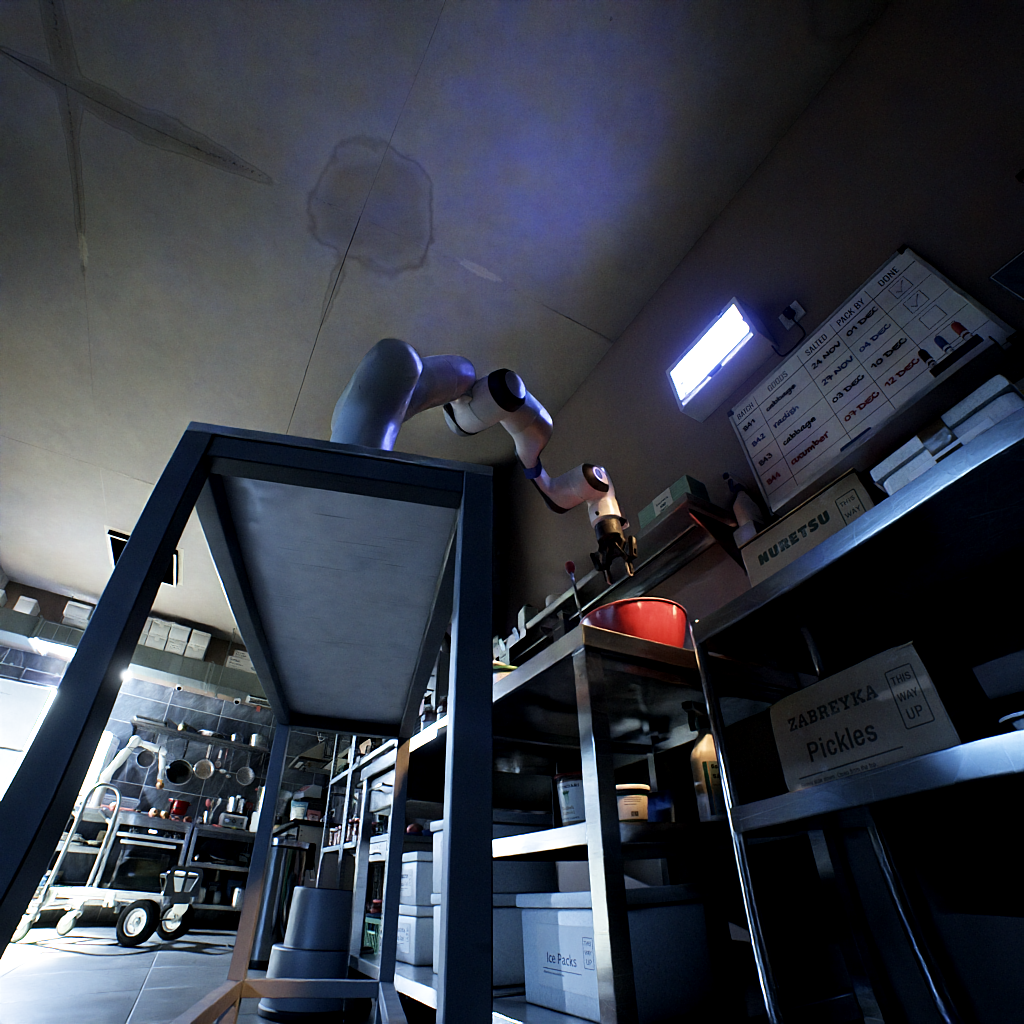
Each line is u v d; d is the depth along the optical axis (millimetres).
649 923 799
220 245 2246
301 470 596
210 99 1772
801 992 850
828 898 924
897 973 837
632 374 2469
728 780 791
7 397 2870
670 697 1313
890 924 869
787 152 1839
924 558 749
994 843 782
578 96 1816
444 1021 308
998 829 784
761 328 1672
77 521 3883
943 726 613
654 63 1716
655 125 1890
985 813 804
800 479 1416
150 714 5148
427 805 1653
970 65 1240
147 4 1552
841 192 1539
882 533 693
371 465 622
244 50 1658
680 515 1600
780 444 1519
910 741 644
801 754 791
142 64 1673
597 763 830
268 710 5862
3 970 2079
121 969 2102
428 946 1386
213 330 2606
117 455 3305
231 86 1744
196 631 5126
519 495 3239
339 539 759
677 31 1634
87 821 4316
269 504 697
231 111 1810
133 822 4106
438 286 2475
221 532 688
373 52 1686
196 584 4630
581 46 1680
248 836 4957
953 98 1256
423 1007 1665
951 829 838
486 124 1901
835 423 1352
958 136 1213
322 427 3172
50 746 351
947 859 829
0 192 1985
